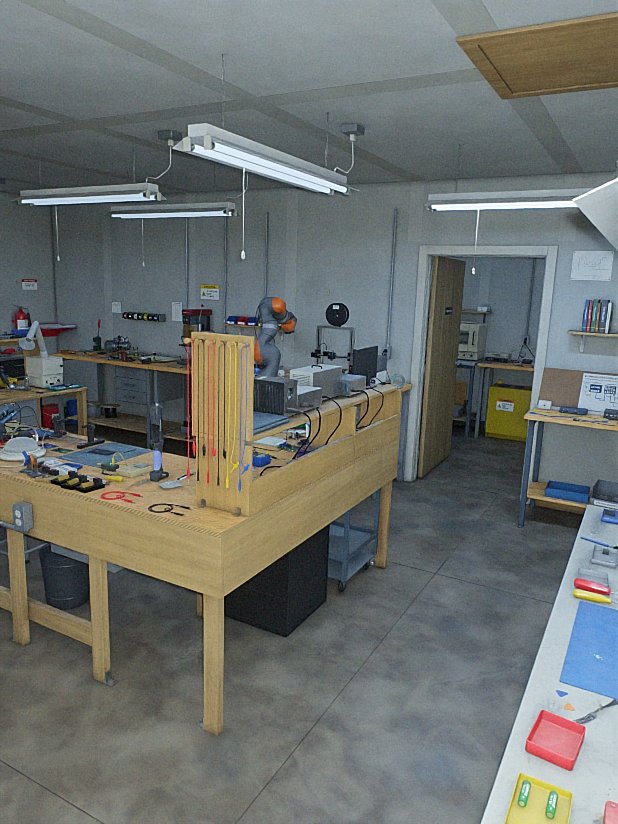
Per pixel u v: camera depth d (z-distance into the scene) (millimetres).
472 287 7683
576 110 3024
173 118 3436
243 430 2315
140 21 2152
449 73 2562
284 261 5928
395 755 2347
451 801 2146
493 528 4613
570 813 1024
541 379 4952
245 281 6180
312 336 5912
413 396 5501
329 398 3008
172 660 2883
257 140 3906
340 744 2394
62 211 7256
